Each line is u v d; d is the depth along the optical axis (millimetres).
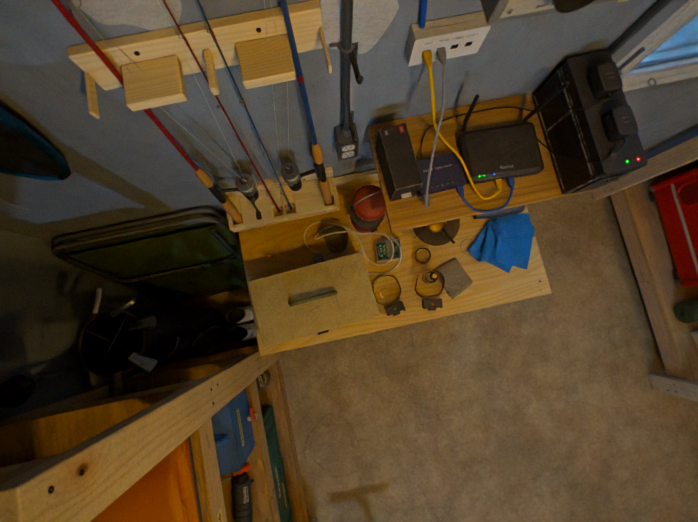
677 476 1955
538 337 2053
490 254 1250
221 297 2086
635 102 1137
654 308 1929
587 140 767
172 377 1351
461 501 1940
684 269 1816
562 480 1953
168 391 863
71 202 995
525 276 1248
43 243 1228
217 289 1975
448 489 1948
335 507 1937
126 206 1104
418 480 1954
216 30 506
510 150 866
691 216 1734
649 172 1753
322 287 1083
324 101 768
